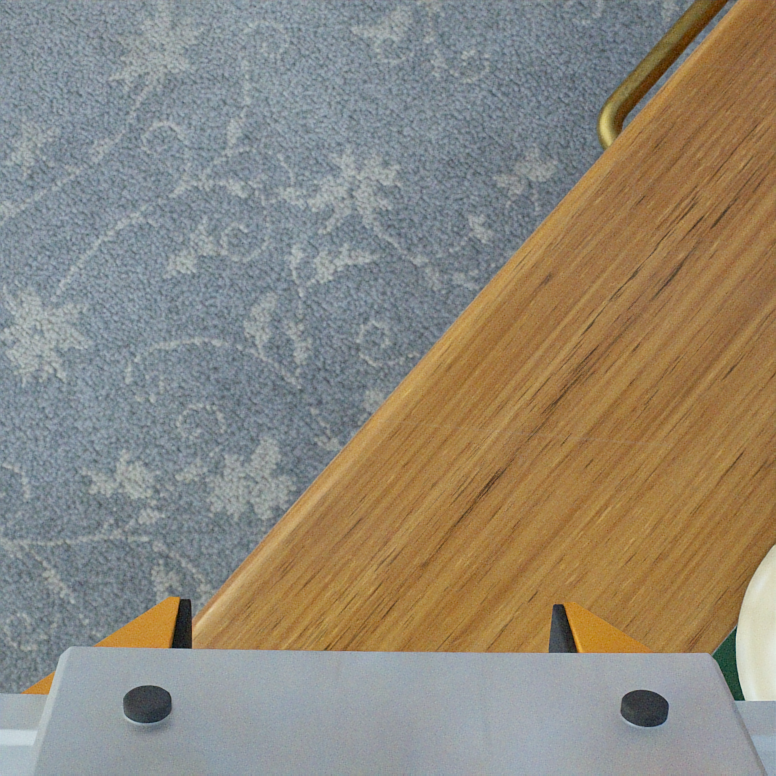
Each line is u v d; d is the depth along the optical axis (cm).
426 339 113.8
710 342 38.7
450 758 16.3
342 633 38.2
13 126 117.3
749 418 38.4
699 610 37.9
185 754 16.2
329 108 116.2
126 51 117.6
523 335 38.9
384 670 18.0
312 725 16.8
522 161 115.1
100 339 114.9
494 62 116.1
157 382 114.3
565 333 38.9
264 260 115.1
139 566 112.8
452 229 114.7
